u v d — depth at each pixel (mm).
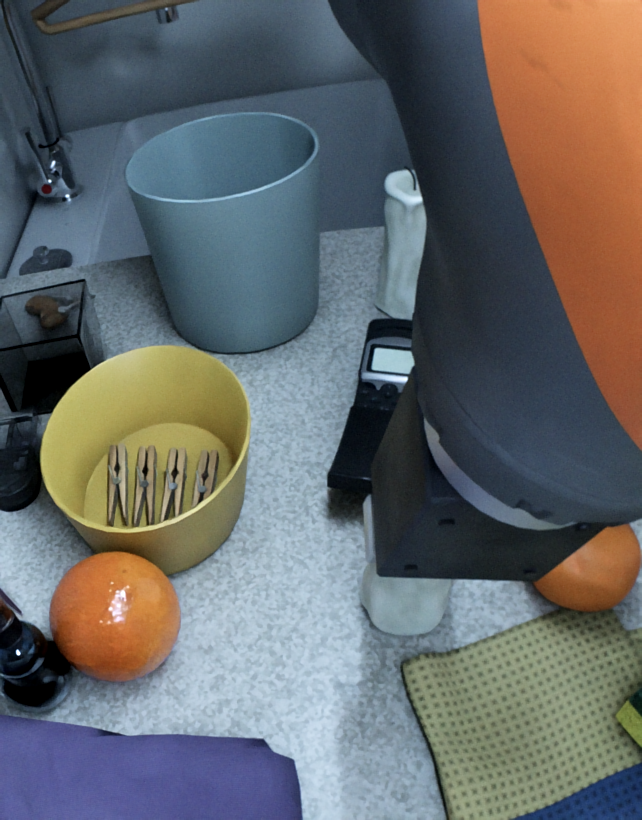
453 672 354
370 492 408
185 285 534
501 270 110
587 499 143
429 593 355
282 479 480
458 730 333
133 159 533
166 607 391
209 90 1008
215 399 495
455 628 372
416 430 225
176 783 334
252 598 434
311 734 369
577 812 286
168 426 542
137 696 422
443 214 120
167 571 456
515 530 219
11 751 375
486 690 342
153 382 522
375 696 368
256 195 447
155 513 496
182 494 491
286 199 454
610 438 117
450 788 309
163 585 397
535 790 301
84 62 1018
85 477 531
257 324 537
